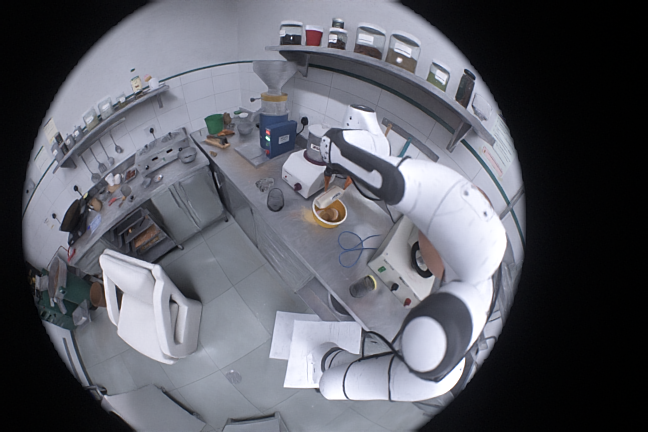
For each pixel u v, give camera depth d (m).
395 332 0.471
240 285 1.430
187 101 1.074
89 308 0.885
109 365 0.610
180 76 0.838
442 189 0.117
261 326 1.229
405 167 0.162
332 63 0.556
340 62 0.520
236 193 1.048
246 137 1.229
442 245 0.120
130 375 0.664
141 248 1.292
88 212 0.783
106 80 0.372
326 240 0.731
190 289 1.370
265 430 0.455
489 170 0.189
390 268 0.541
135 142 0.986
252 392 0.855
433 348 0.062
